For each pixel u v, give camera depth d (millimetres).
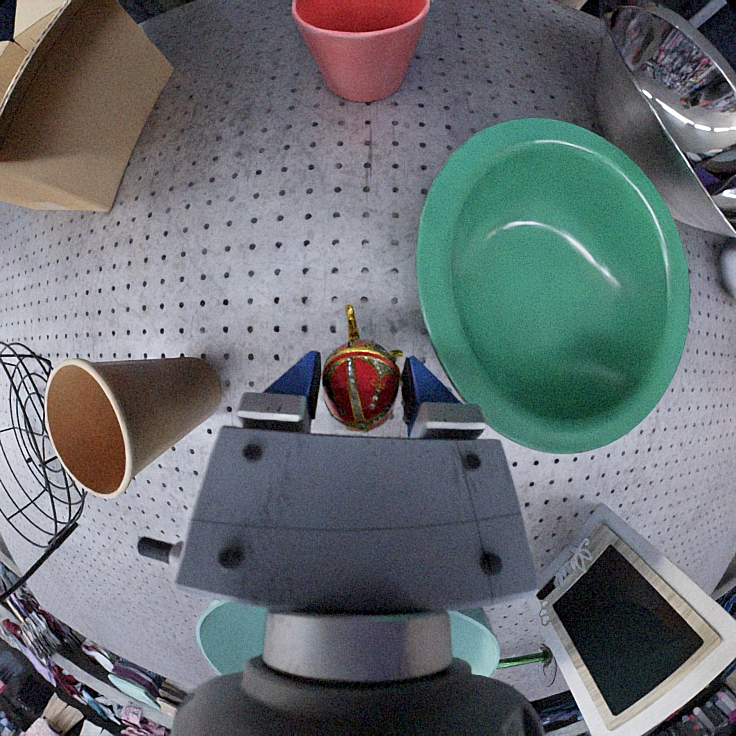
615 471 258
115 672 713
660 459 255
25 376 254
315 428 259
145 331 257
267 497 76
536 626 298
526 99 204
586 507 265
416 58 205
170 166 226
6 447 293
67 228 236
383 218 231
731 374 234
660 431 250
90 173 184
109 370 135
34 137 107
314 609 57
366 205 230
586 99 197
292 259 239
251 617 228
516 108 207
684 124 162
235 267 241
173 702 691
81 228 236
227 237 237
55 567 333
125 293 247
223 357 253
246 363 253
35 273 246
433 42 196
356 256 237
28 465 278
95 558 311
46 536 318
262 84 211
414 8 128
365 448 91
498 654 141
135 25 120
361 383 127
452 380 168
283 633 51
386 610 57
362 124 218
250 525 70
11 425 284
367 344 144
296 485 80
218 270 242
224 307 246
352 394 125
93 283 246
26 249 241
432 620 54
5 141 83
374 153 222
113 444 175
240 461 84
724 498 263
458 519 76
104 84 139
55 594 356
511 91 203
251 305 245
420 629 51
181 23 189
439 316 165
